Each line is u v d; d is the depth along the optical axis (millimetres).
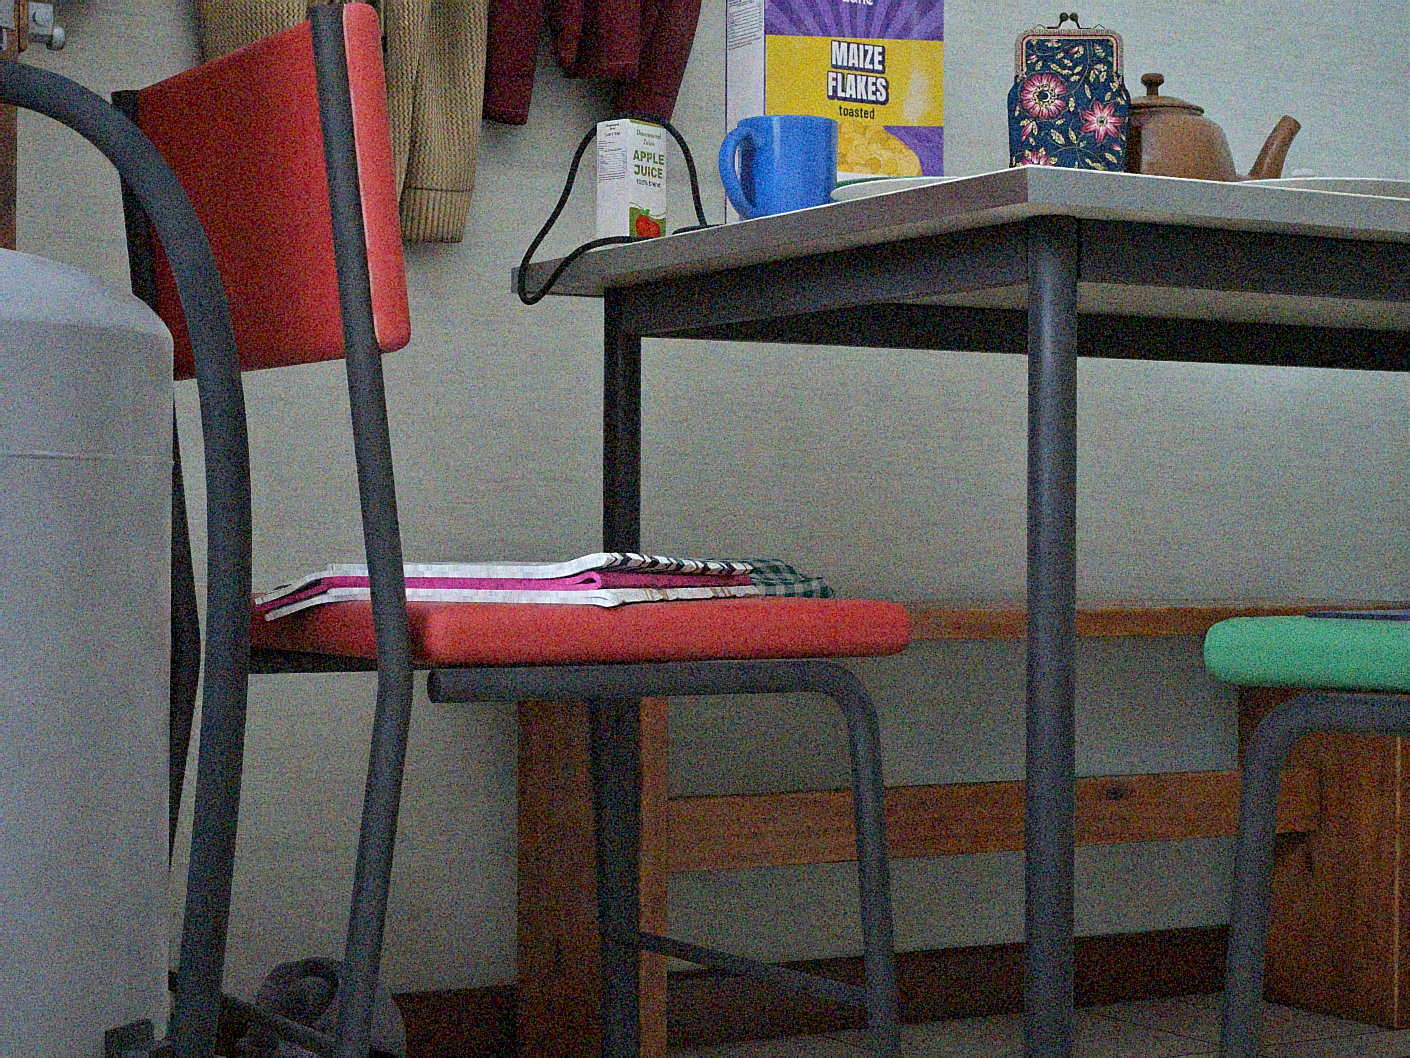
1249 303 2403
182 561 1972
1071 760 1750
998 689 2944
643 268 2109
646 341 2736
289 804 2552
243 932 2529
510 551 2663
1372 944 2867
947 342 2443
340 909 2576
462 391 2638
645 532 2735
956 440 2918
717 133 2776
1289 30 3146
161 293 1955
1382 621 1458
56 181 2444
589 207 2705
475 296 2645
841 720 2847
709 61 2771
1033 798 1750
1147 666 3043
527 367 2672
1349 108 3190
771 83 2357
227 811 920
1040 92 2112
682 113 2756
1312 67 3163
